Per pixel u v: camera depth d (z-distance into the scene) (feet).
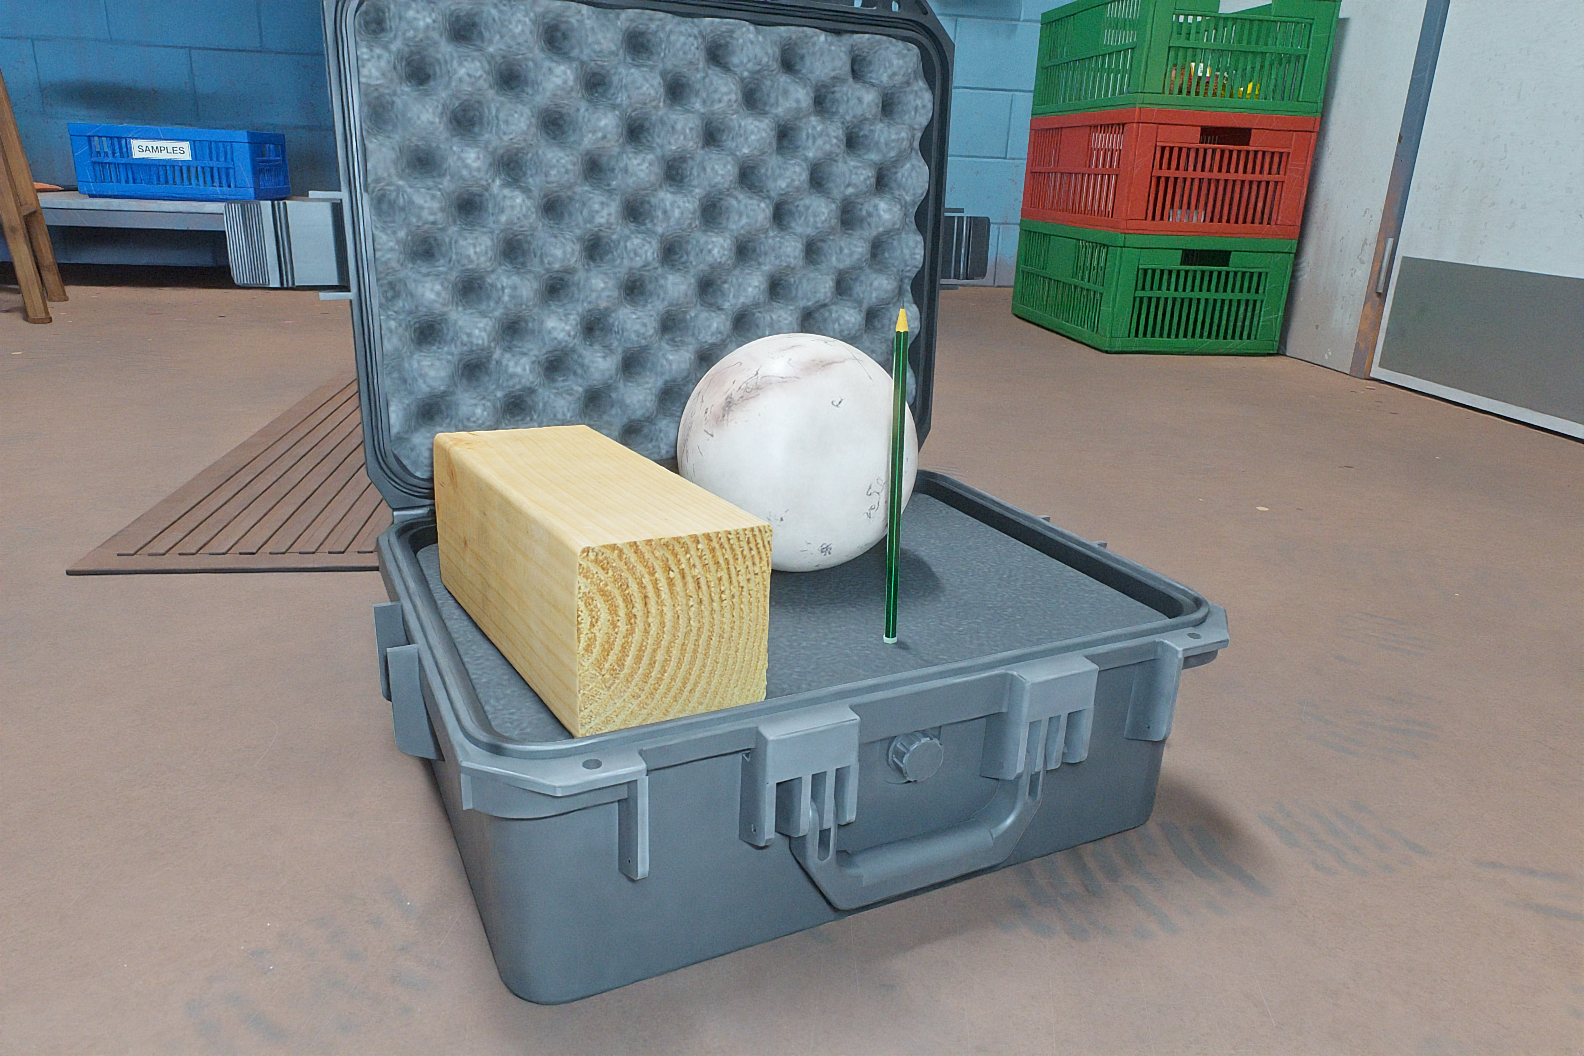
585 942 1.496
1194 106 6.944
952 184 11.067
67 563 3.025
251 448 4.169
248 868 1.786
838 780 1.537
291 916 1.680
